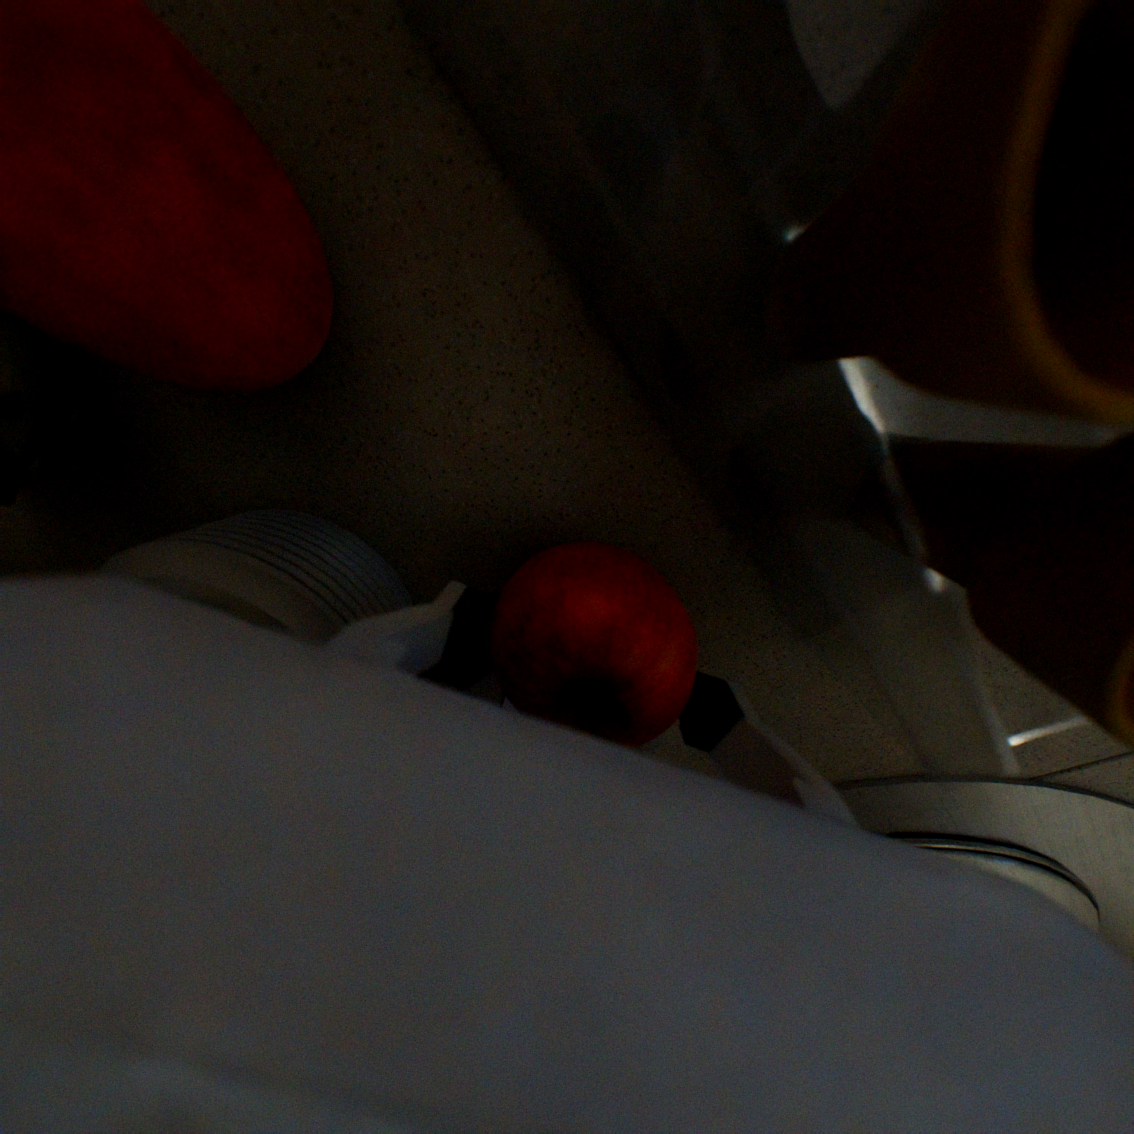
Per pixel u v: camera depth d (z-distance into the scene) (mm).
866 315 50
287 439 124
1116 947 229
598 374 107
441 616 84
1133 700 66
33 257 54
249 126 69
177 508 140
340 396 116
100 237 54
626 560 100
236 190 63
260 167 67
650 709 87
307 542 123
